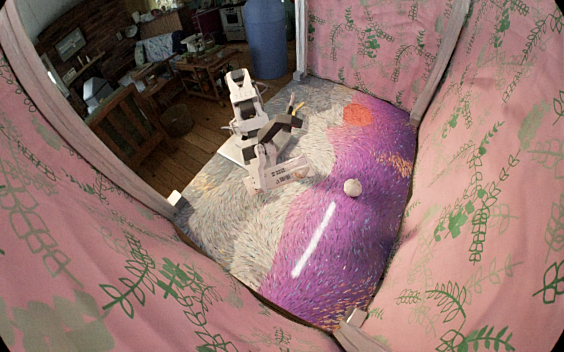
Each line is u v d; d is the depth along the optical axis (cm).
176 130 157.5
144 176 144.7
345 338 23.6
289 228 44.5
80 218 9.1
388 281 32.7
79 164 17.4
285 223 45.3
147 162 153.6
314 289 36.2
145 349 5.1
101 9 108.5
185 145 160.0
